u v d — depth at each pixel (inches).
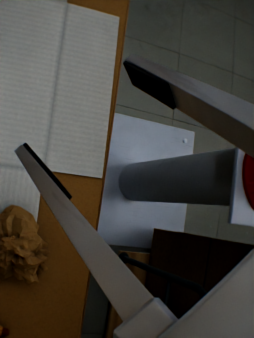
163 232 54.67
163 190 45.56
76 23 20.83
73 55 20.71
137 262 50.36
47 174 6.19
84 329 56.41
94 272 4.78
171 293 50.04
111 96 21.44
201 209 63.43
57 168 20.23
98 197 21.00
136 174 52.51
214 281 42.77
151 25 61.76
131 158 59.13
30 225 17.78
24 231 17.62
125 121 59.04
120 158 58.56
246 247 39.12
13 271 17.98
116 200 58.14
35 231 17.85
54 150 20.21
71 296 20.35
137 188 52.27
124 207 58.51
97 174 20.92
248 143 5.36
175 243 51.45
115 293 4.49
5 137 19.44
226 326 2.92
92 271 4.80
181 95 6.20
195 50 64.32
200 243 46.51
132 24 60.65
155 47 61.80
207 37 65.32
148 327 3.96
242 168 29.83
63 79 20.48
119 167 58.46
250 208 30.04
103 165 21.04
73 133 20.56
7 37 19.61
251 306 2.92
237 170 29.71
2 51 19.51
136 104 60.28
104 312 57.49
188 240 48.90
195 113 6.23
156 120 61.29
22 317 19.48
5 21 19.59
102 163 21.02
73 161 20.52
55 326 20.01
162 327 3.90
